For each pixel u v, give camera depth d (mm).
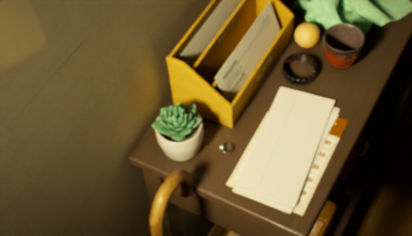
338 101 1246
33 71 873
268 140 1189
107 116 1099
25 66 854
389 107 1904
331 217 1702
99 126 1087
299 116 1220
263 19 1270
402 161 2100
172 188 1058
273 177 1141
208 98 1187
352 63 1265
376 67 1292
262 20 1268
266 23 1280
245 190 1128
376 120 1974
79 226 1156
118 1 997
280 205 1112
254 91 1257
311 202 1119
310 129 1200
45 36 868
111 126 1125
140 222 1400
